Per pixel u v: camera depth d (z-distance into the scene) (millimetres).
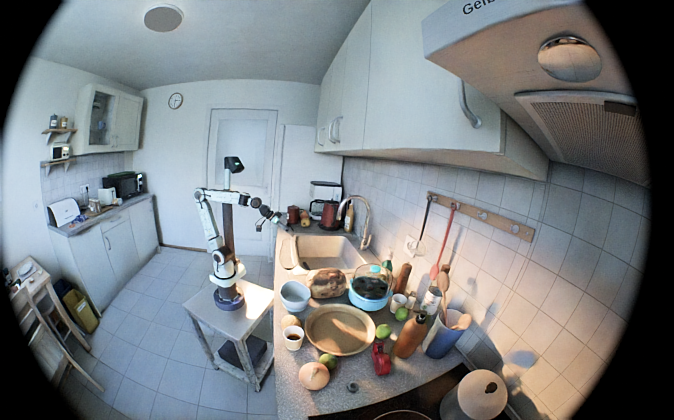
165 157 2001
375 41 512
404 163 903
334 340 507
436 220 669
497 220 395
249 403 677
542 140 162
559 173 200
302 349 467
